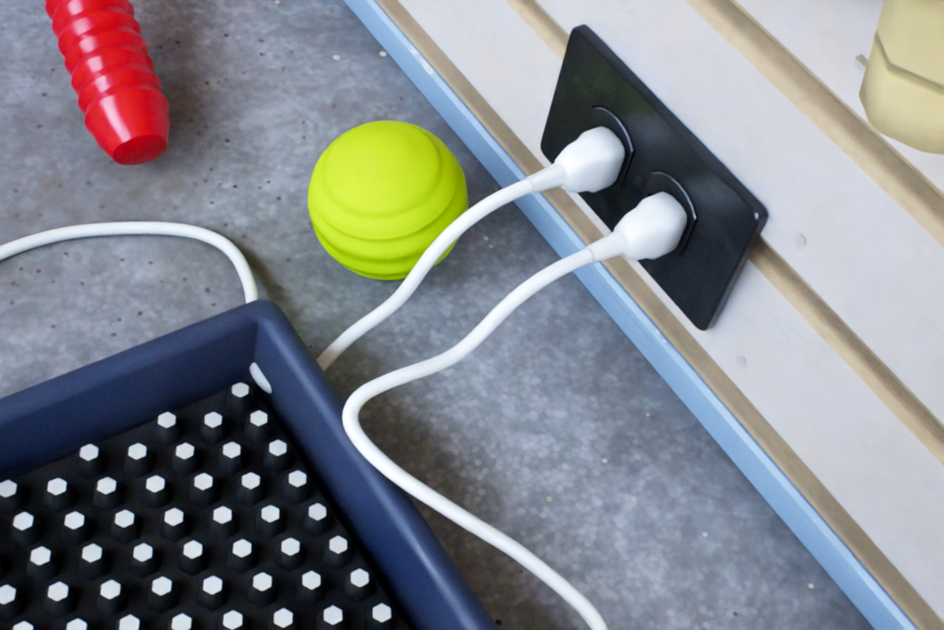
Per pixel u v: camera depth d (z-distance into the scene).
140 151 0.552
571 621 0.470
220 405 0.483
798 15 0.407
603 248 0.469
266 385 0.492
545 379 0.537
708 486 0.517
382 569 0.455
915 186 0.401
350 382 0.520
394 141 0.515
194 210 0.564
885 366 0.430
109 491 0.444
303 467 0.473
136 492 0.455
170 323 0.524
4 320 0.512
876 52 0.259
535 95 0.555
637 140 0.490
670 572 0.489
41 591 0.427
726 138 0.460
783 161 0.441
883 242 0.417
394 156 0.511
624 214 0.515
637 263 0.531
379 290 0.553
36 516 0.443
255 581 0.431
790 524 0.507
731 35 0.445
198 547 0.436
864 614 0.488
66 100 0.594
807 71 0.411
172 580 0.437
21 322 0.513
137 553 0.432
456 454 0.507
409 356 0.533
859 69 0.394
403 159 0.511
